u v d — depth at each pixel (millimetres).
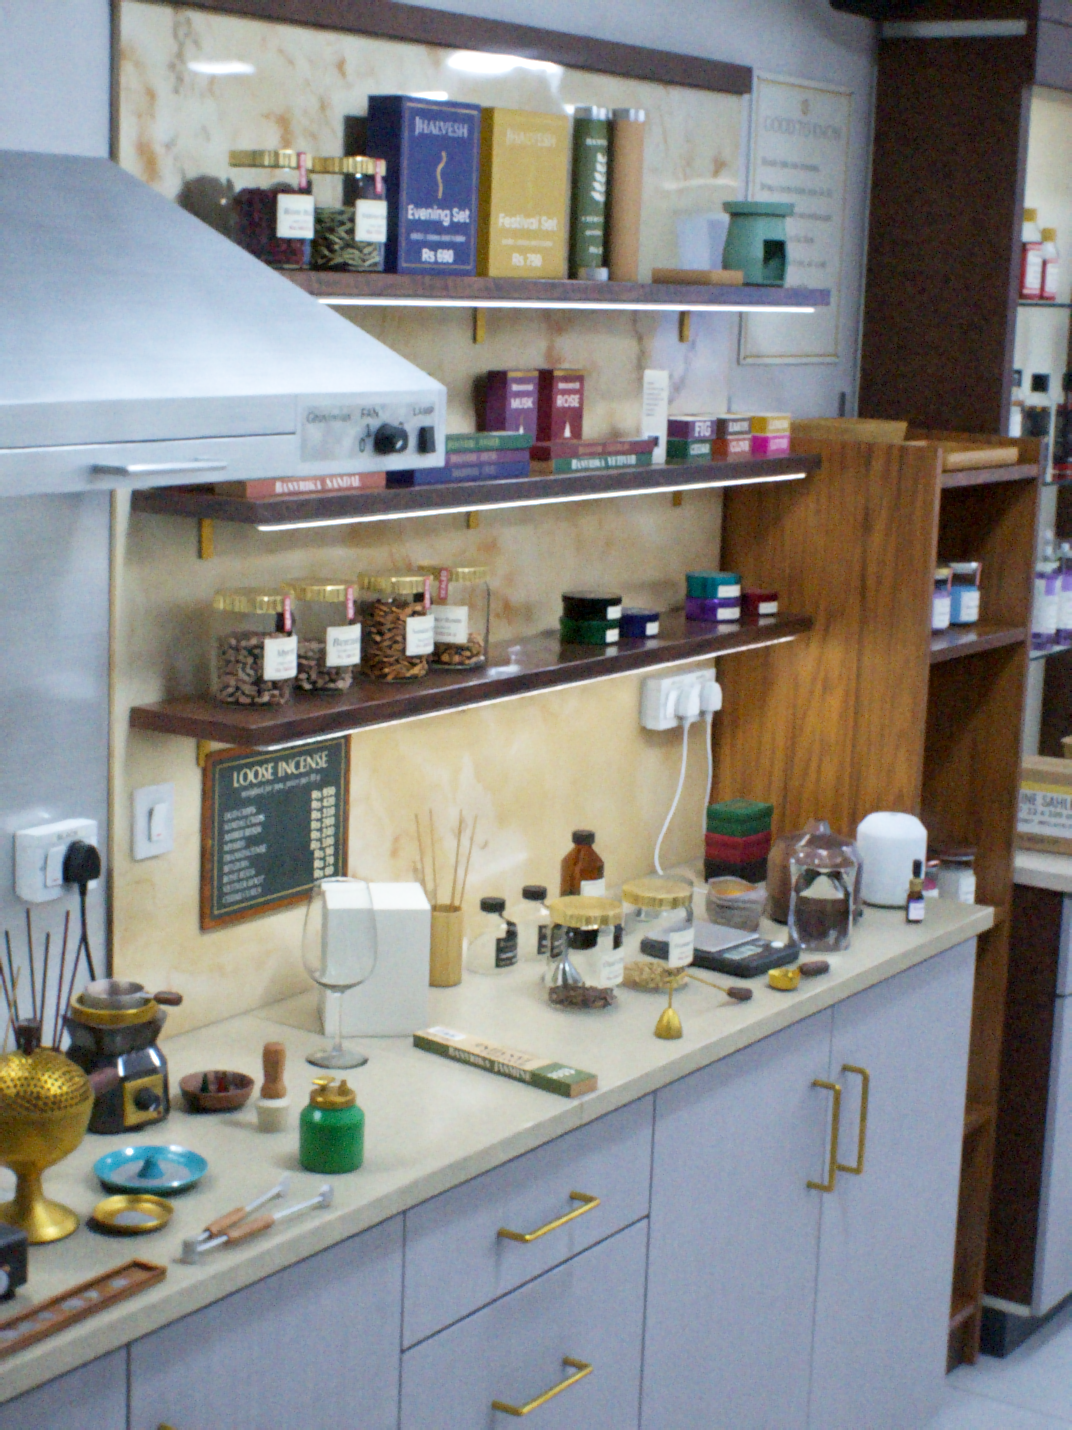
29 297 1996
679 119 3523
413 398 2331
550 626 3413
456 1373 2594
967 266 3963
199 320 2147
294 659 2748
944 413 4017
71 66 2550
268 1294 2306
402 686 2920
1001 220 3921
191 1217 2324
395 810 3166
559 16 3267
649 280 3511
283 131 2817
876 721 3680
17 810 2615
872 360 4077
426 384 2350
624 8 3394
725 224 3668
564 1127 2672
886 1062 3405
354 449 2266
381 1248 2450
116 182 2180
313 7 2808
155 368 2061
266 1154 2496
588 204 3177
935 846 3973
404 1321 2501
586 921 2983
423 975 2886
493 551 3275
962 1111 3656
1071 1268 4236
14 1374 2002
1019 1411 3993
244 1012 2965
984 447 3863
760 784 3805
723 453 3499
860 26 3971
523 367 3278
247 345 2176
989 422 3975
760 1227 3147
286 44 2802
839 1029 3266
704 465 3357
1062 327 4786
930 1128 3564
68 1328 2072
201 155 2709
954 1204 3677
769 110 3752
